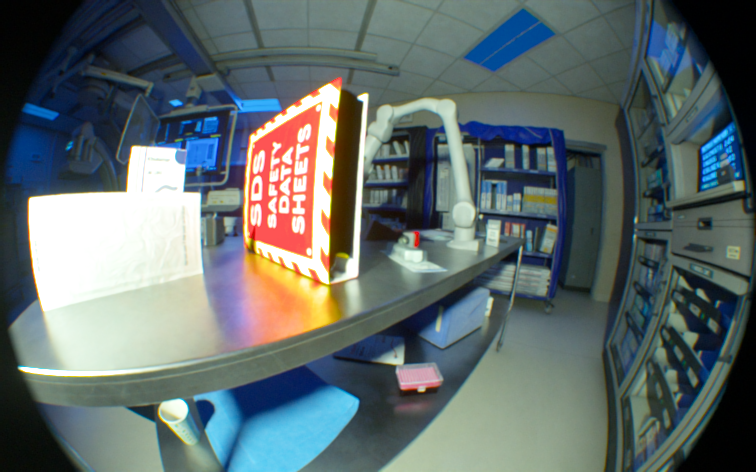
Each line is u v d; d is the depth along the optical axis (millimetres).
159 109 2334
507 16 1062
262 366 123
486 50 1692
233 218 1431
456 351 778
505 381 1012
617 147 1631
